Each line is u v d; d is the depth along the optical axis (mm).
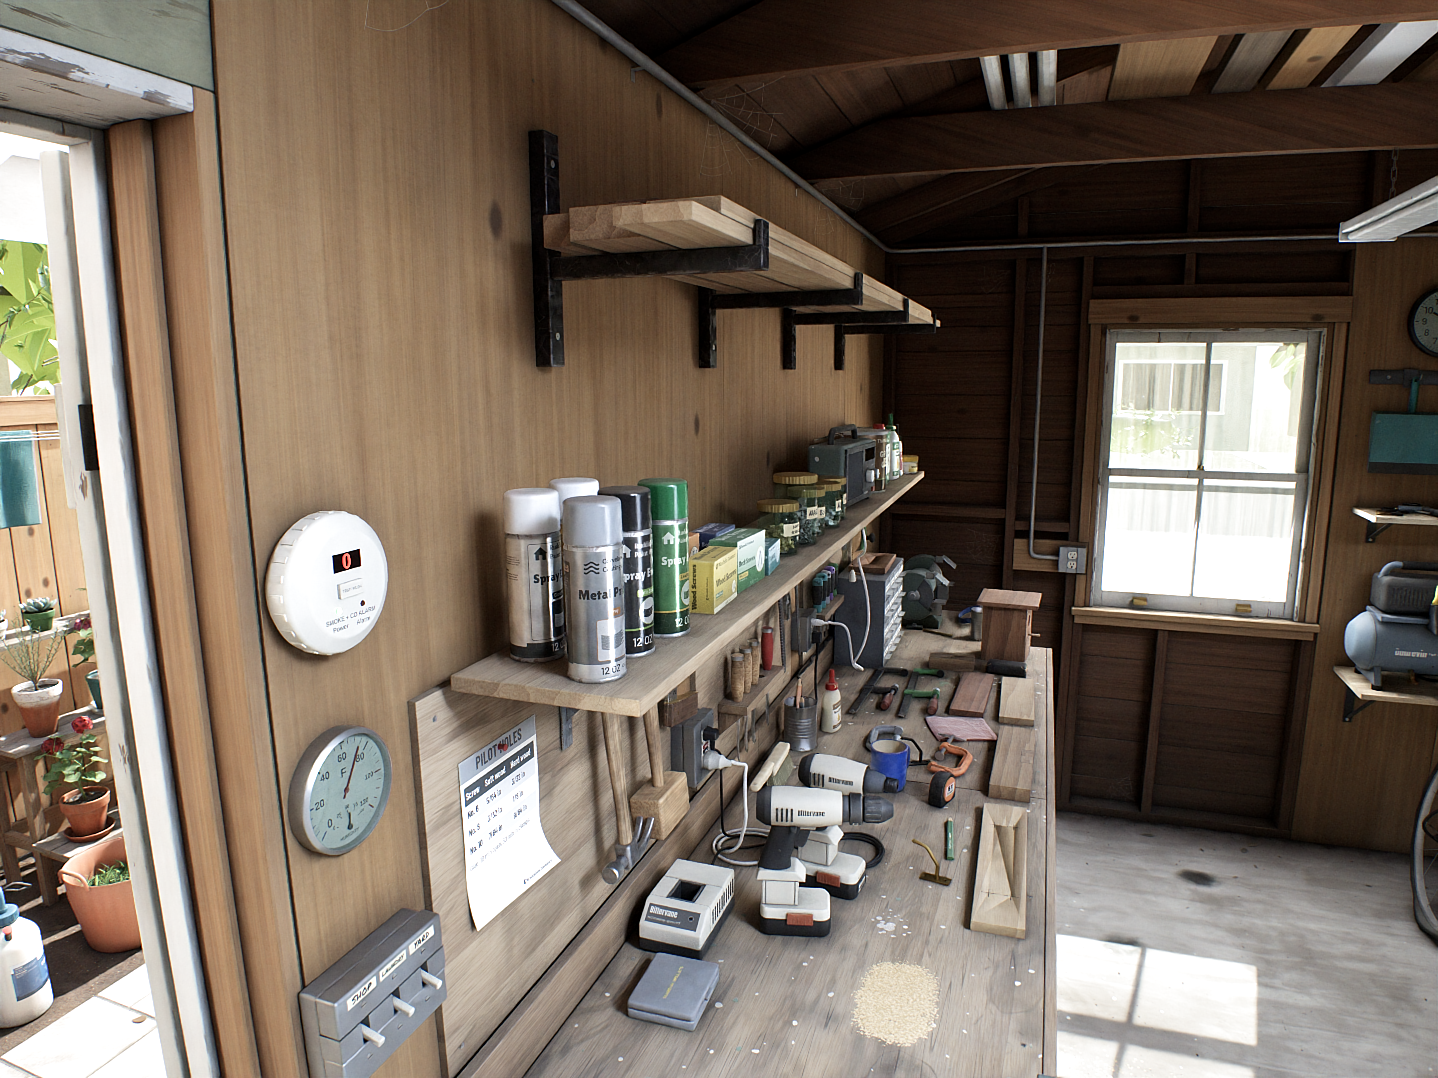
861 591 2818
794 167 2405
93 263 729
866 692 2598
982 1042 1228
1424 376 3023
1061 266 3475
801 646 2468
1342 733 3312
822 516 1823
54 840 2989
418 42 919
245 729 772
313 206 801
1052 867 1677
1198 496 3391
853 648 2858
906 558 3883
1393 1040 2345
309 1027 829
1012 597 2911
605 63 1307
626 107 1380
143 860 870
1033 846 1754
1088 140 2148
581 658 960
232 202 719
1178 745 3618
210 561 752
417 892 996
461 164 1002
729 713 1899
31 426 3313
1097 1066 2315
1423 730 3212
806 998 1328
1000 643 2883
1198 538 3419
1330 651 3283
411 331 941
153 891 880
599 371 1347
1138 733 3666
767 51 1527
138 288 716
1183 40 1711
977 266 3583
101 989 2612
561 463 1255
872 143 2325
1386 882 3116
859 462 2222
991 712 2464
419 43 920
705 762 1704
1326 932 2845
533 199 1139
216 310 712
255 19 724
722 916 1496
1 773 3054
